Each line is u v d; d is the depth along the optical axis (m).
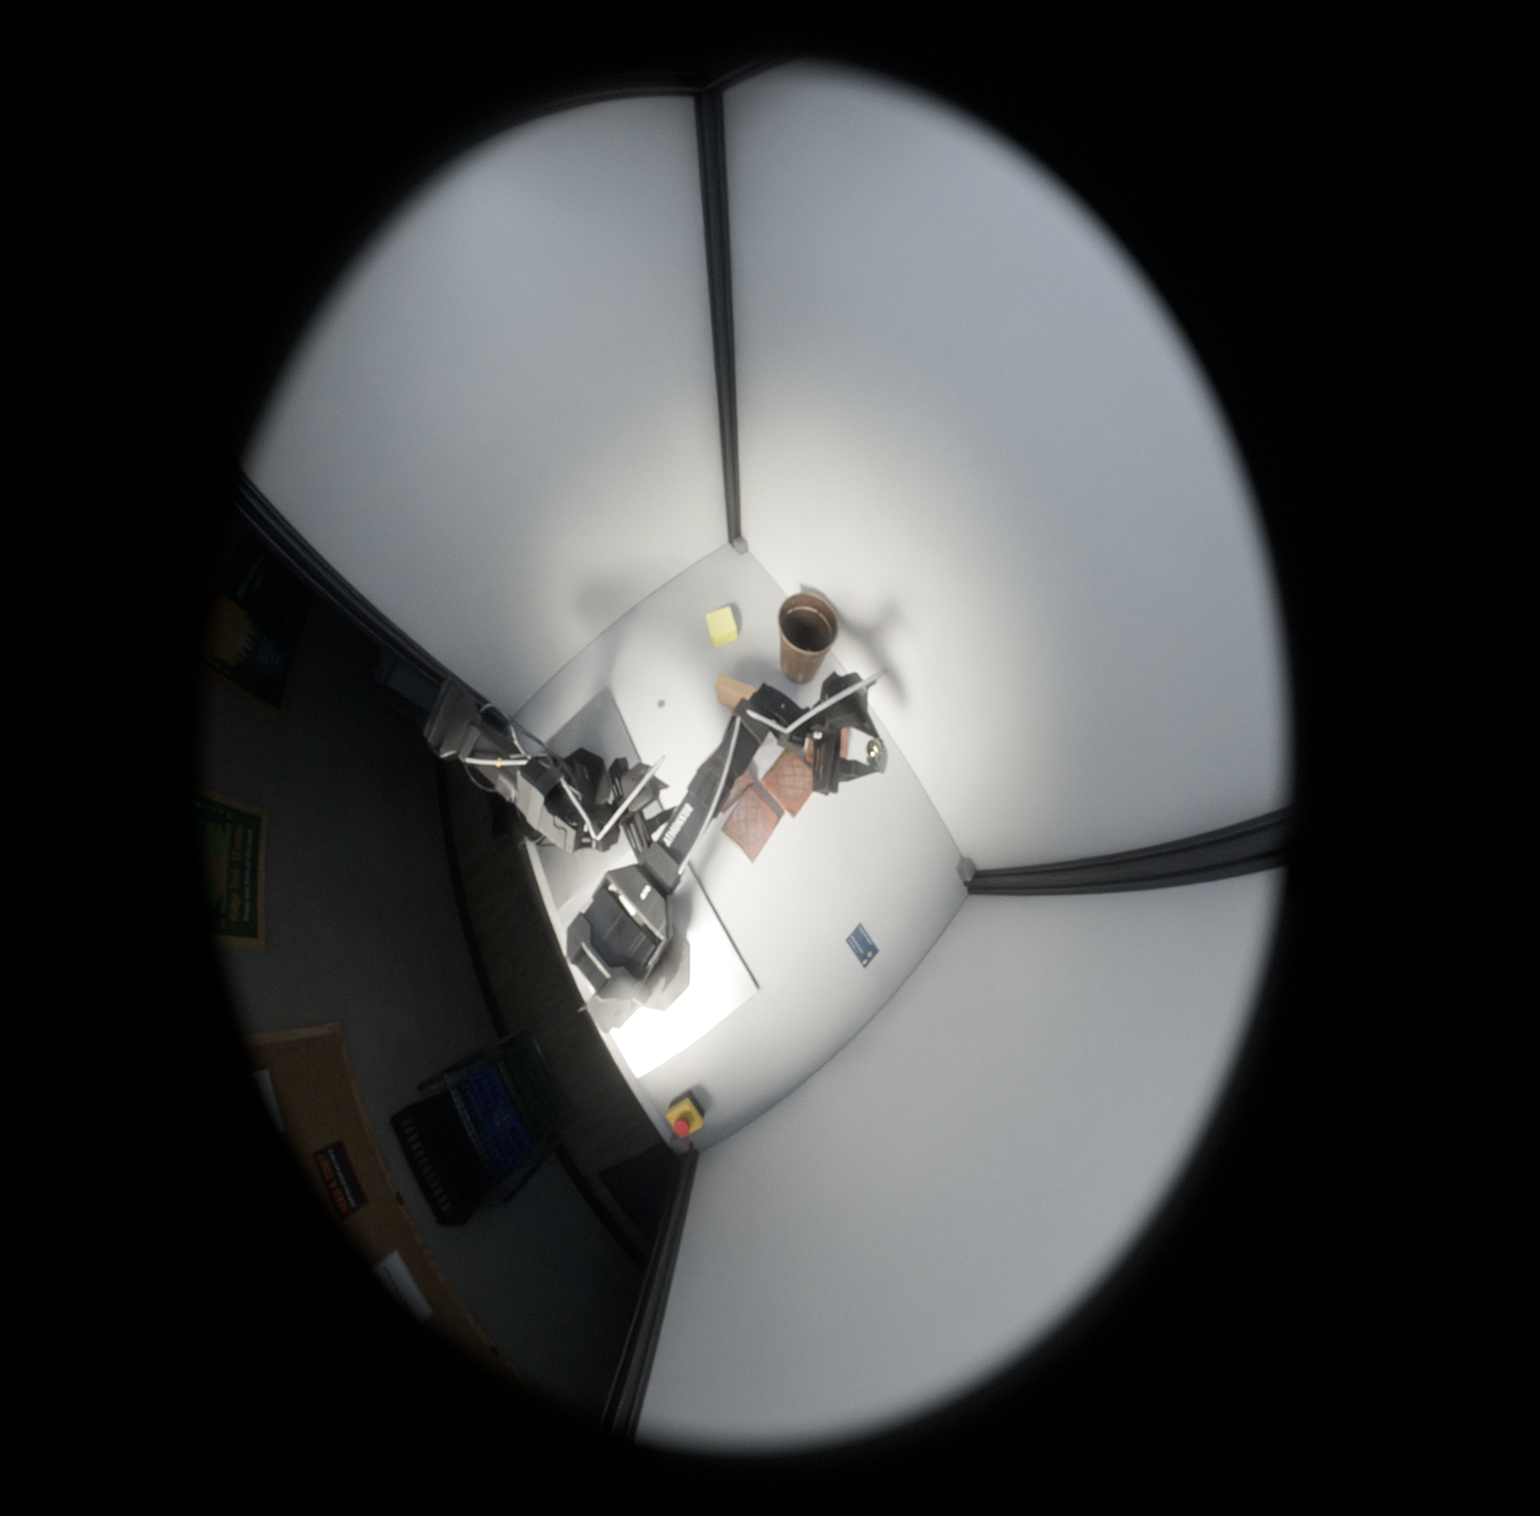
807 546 0.689
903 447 0.336
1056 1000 0.232
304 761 0.477
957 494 0.306
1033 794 0.395
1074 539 0.185
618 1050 0.585
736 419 0.608
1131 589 0.139
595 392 0.405
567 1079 1.134
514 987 1.267
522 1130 0.728
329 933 0.420
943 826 0.700
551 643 0.781
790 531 0.713
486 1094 0.765
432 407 0.209
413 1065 0.550
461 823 1.534
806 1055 0.574
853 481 0.459
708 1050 0.586
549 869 0.698
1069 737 0.292
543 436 0.402
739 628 0.876
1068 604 0.228
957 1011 0.397
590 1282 0.462
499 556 0.503
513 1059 0.923
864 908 0.661
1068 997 0.215
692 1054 0.583
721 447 0.681
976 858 0.619
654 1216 0.882
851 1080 0.461
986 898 0.566
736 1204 0.319
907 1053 0.415
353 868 0.660
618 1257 0.675
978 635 0.393
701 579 0.936
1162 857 0.147
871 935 0.643
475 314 0.159
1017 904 0.451
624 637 0.888
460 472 0.325
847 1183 0.261
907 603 0.508
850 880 0.681
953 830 0.673
